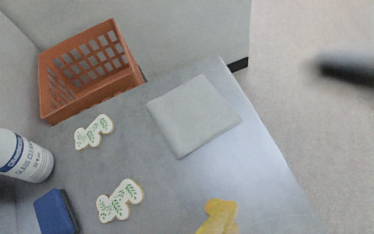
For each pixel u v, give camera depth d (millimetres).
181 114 498
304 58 1693
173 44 1214
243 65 1645
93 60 1056
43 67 736
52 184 451
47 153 458
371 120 1425
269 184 425
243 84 1618
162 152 469
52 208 397
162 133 477
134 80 681
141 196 423
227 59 1524
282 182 425
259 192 420
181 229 400
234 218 394
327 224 1170
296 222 390
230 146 465
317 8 1965
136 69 809
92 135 488
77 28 876
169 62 1317
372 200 1198
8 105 561
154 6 966
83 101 641
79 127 511
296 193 414
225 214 399
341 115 1459
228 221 393
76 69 1048
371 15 1904
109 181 448
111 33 981
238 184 430
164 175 447
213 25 1218
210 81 539
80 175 457
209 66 560
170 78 552
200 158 458
